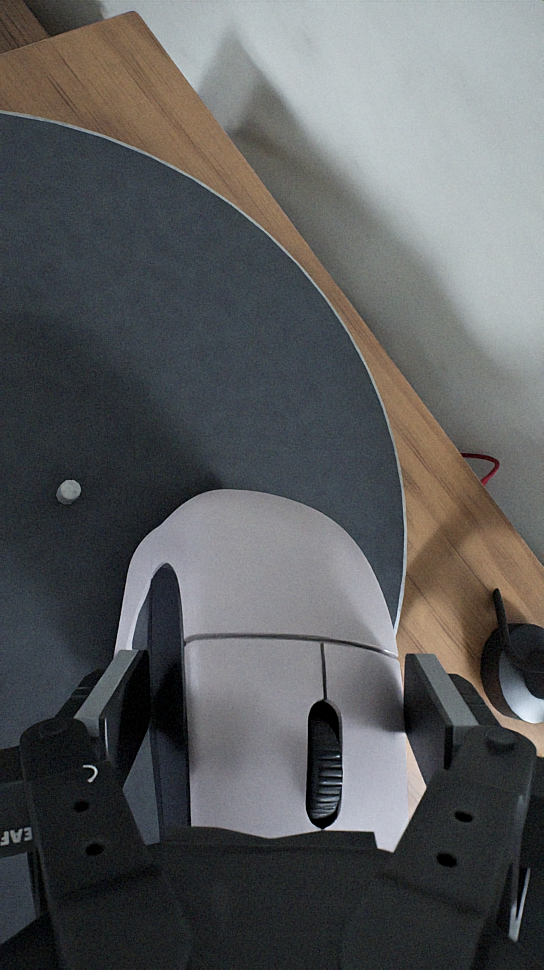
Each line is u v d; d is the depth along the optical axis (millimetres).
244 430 234
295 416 245
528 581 315
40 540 194
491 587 303
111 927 59
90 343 214
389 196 309
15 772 105
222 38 319
